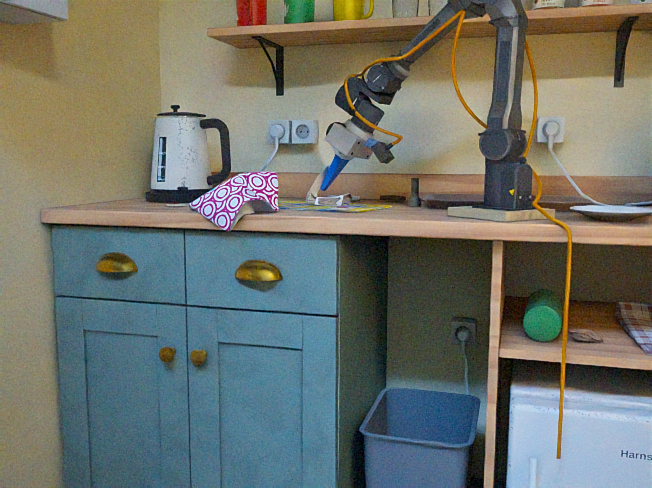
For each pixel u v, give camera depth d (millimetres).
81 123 1564
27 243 1407
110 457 1487
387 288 1773
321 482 1335
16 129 1363
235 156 1859
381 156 1386
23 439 1419
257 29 1586
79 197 1568
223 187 1315
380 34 1593
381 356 1731
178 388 1404
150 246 1380
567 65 1584
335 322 1283
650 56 1531
